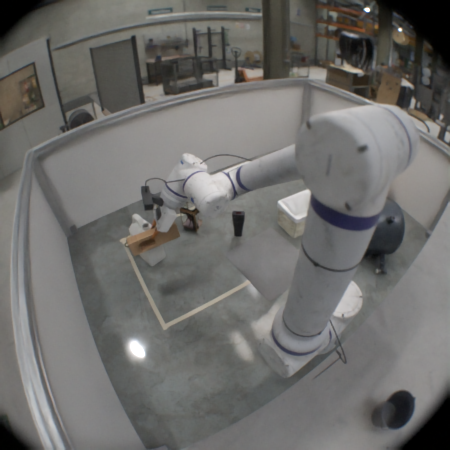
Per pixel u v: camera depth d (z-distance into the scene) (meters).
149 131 1.325
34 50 2.927
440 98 5.245
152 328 0.985
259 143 1.807
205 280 1.143
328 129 0.252
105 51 2.013
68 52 5.395
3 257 2.472
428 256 2.164
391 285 1.030
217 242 1.296
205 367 0.864
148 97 3.406
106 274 1.182
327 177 0.287
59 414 0.290
